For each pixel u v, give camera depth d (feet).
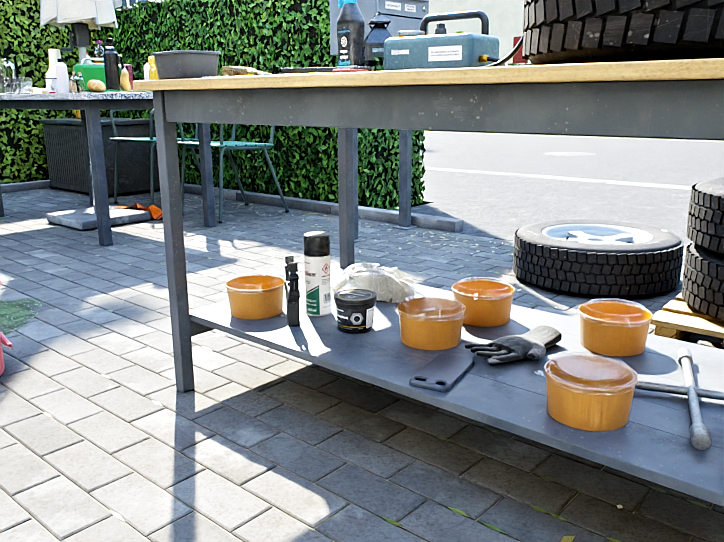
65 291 8.598
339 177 6.753
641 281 7.931
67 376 5.973
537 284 8.480
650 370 4.327
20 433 4.961
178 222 5.318
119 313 7.701
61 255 10.551
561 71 2.890
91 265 9.910
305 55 14.172
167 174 5.180
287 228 12.540
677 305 7.061
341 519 3.921
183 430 4.984
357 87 3.809
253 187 16.079
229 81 4.337
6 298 8.315
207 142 12.376
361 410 5.275
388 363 4.479
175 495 4.182
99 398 5.529
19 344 6.757
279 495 4.163
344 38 6.085
